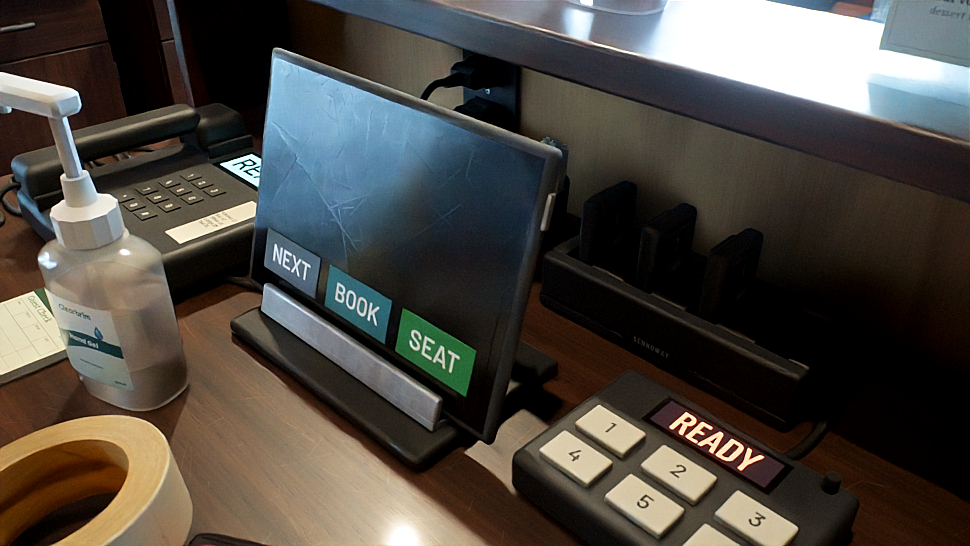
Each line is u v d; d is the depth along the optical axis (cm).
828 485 40.7
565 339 56.9
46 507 41.3
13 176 68.0
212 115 73.8
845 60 44.3
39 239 68.4
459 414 46.5
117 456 40.1
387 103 47.0
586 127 68.1
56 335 55.7
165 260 58.3
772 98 40.2
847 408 50.9
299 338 54.8
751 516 39.2
